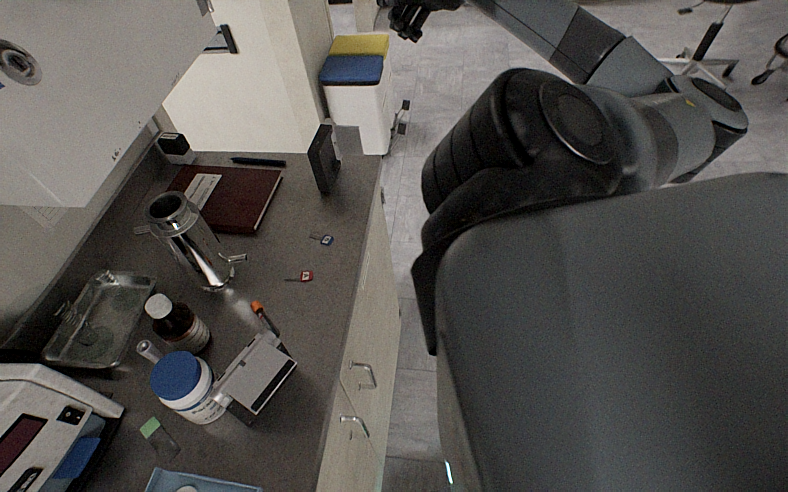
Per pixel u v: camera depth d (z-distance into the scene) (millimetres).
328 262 779
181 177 933
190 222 641
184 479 552
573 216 163
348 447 806
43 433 515
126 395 651
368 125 2167
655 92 431
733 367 121
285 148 2381
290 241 818
